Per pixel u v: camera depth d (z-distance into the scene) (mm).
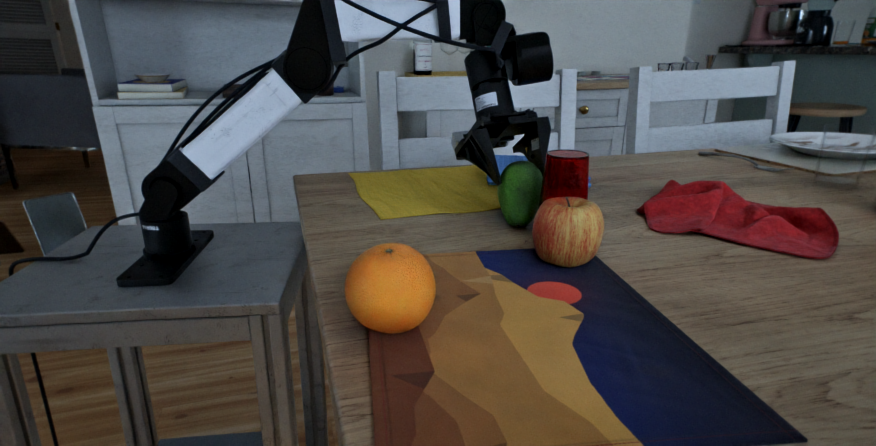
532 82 809
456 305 508
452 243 669
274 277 775
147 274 761
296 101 757
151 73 1999
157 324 698
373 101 2351
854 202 836
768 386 400
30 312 681
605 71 2612
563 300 519
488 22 748
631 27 2577
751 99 3670
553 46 2500
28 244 2749
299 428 1467
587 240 572
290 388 771
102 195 3576
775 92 1392
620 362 421
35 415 1538
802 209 700
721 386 395
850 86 3080
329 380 418
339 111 2013
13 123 3513
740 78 1352
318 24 717
